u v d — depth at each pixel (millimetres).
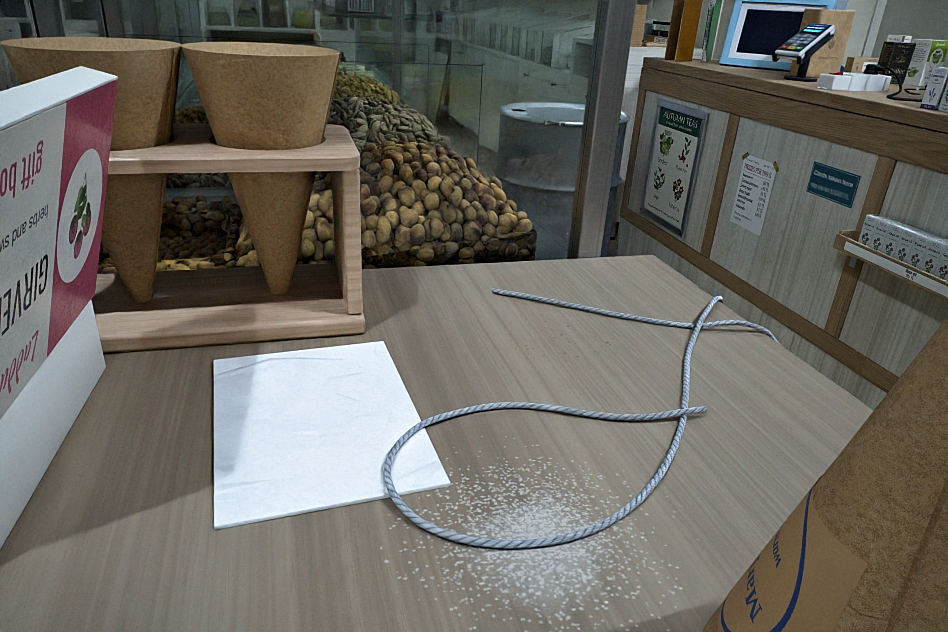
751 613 198
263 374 368
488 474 304
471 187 624
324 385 361
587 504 289
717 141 2135
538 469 309
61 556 249
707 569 259
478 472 305
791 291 1865
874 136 1563
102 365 364
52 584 237
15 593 233
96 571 244
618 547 267
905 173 1497
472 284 503
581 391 373
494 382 377
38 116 226
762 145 1936
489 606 238
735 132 2040
